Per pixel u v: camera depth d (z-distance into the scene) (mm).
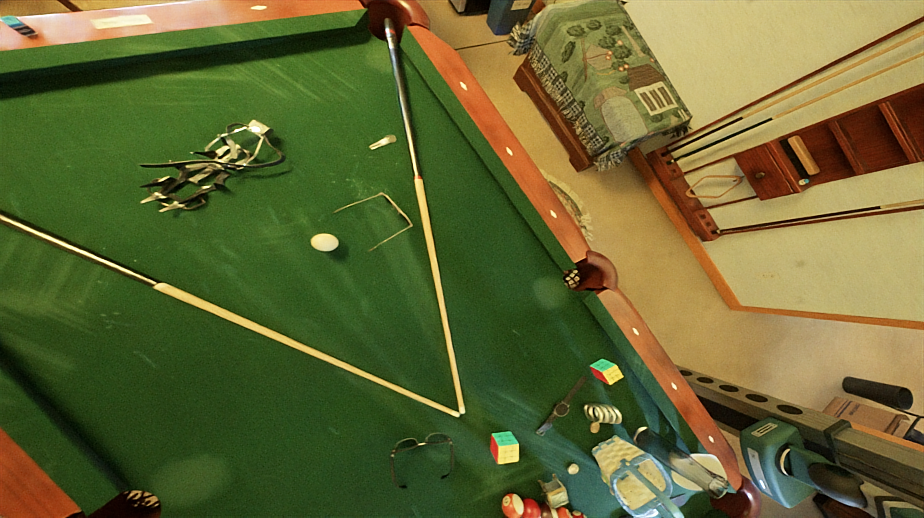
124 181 546
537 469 715
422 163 716
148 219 550
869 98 1008
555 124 1664
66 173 524
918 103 932
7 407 444
